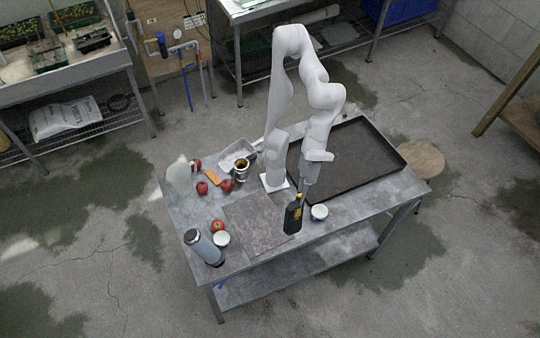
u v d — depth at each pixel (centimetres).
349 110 193.7
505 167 267.3
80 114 293.1
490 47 310.3
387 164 173.5
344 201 165.5
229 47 324.6
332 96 94.1
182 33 263.3
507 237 239.7
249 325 224.1
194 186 176.5
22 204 285.3
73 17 253.4
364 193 166.8
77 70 233.0
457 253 236.9
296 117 309.0
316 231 159.0
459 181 264.3
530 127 253.8
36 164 285.2
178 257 251.4
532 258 231.3
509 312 215.9
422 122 295.2
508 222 245.1
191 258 157.2
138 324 229.9
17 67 236.9
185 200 172.8
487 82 312.0
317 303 227.7
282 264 216.9
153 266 249.4
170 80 346.1
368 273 234.9
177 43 268.2
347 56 343.4
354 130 185.8
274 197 169.6
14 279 252.8
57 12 253.9
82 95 326.6
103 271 250.5
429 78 320.0
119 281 245.8
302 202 117.4
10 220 278.5
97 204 279.6
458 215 250.6
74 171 298.2
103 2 268.2
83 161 303.0
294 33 108.8
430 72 323.7
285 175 167.2
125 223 268.8
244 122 310.9
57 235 268.3
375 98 312.9
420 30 354.2
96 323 232.4
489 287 224.2
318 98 93.8
